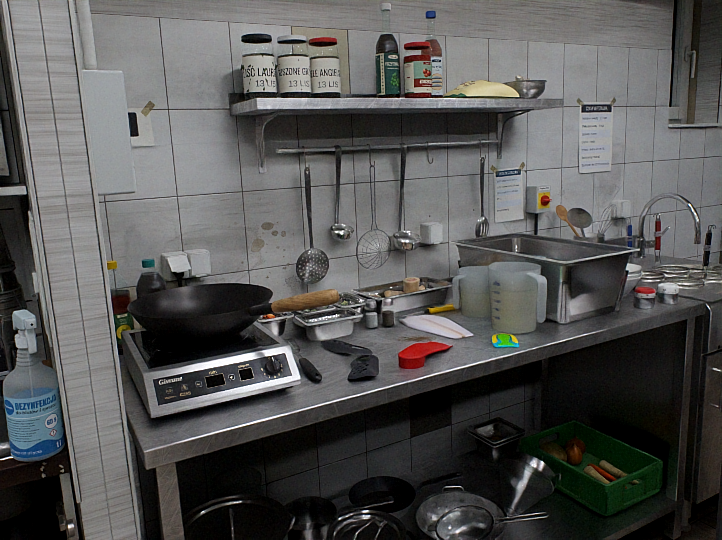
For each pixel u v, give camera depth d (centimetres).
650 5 266.9
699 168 301.5
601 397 241.1
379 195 212.7
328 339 174.1
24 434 112.1
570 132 253.9
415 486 224.0
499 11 226.9
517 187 243.4
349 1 196.6
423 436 239.1
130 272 175.3
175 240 180.3
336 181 199.9
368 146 202.9
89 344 107.6
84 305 106.2
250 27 181.8
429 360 153.3
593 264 176.2
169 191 177.3
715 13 297.6
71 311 105.3
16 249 160.2
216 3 176.3
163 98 172.7
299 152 195.6
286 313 180.1
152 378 124.0
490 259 197.9
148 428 121.7
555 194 255.0
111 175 110.3
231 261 189.8
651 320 182.3
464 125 226.3
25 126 97.8
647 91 273.8
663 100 280.2
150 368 126.9
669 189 292.2
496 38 228.1
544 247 215.4
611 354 234.1
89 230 104.8
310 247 196.2
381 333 177.6
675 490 207.4
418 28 210.8
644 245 270.4
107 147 109.3
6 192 130.5
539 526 197.4
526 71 237.2
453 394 243.6
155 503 189.4
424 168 220.4
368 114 205.8
